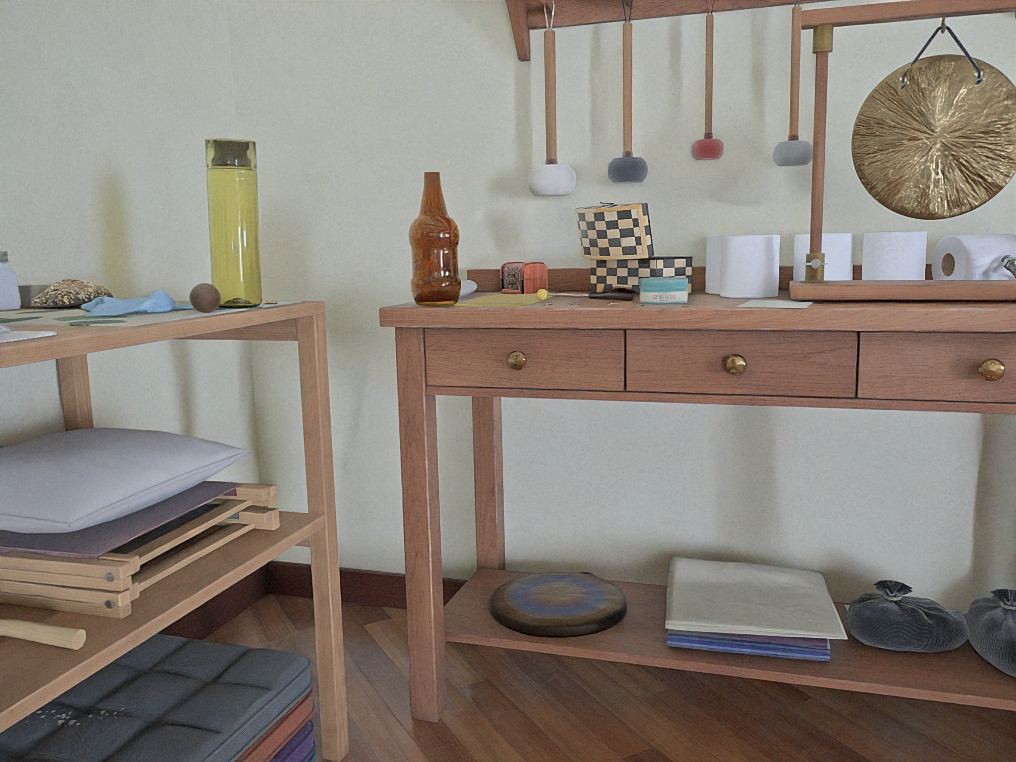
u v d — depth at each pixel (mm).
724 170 1811
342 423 2173
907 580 1827
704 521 1937
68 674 945
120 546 1233
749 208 1808
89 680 1398
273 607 2219
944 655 1557
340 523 2219
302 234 2126
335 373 2157
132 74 1795
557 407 1999
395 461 2145
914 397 1330
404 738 1619
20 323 1119
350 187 2069
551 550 2057
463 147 1971
